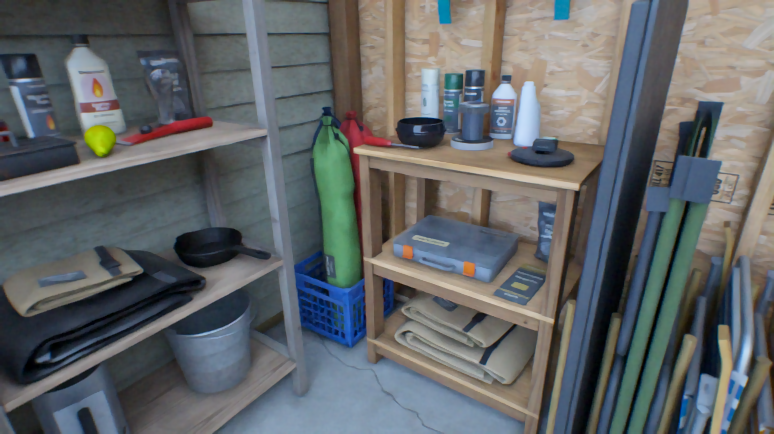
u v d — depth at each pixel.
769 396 0.905
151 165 1.342
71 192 1.181
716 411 0.814
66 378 0.895
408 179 1.938
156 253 1.410
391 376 1.638
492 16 1.414
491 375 1.431
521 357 1.489
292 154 1.809
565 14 1.252
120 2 1.181
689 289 1.246
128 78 1.240
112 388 1.155
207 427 1.246
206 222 1.541
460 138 1.369
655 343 0.788
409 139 1.316
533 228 1.668
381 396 1.548
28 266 1.133
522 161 1.157
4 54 0.937
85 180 1.204
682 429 0.951
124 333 0.995
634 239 1.470
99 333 0.958
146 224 1.362
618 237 0.937
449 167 1.196
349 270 1.691
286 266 1.347
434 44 1.656
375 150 1.337
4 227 1.076
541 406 1.316
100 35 1.162
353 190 1.605
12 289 0.981
